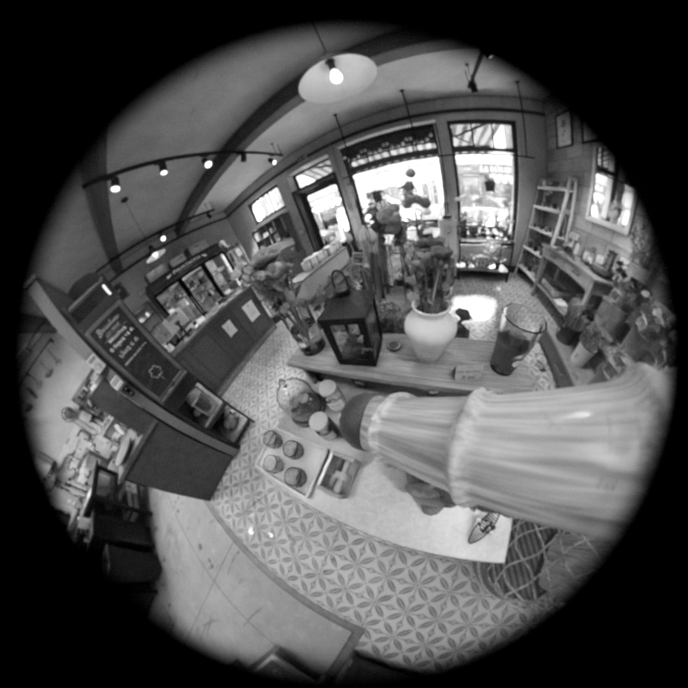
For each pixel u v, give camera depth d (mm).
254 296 2457
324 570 590
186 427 951
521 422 51
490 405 74
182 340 1546
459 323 678
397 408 146
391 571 524
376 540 690
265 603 391
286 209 2938
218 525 854
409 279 370
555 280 1218
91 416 1025
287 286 505
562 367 794
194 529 803
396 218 705
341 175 2142
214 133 675
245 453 1362
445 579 395
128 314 557
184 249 2660
